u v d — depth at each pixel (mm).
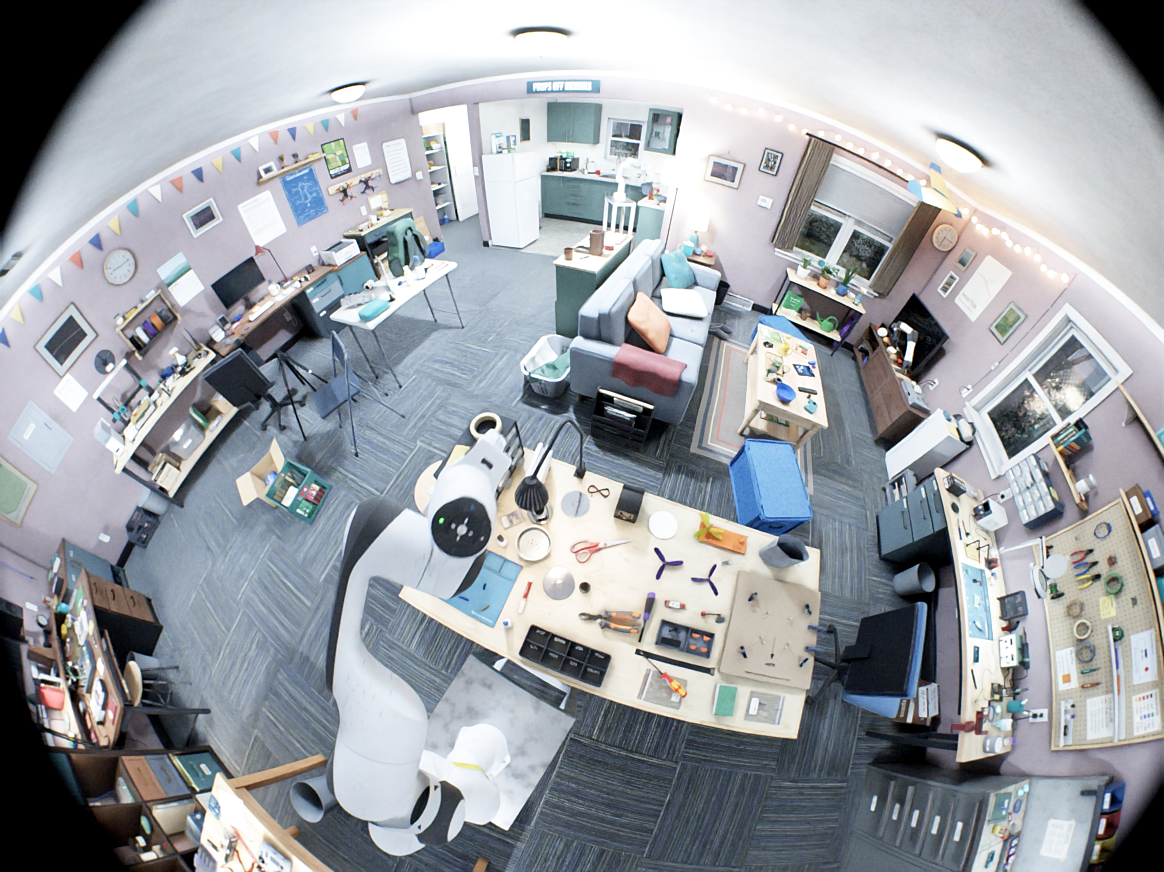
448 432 2198
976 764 599
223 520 1465
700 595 935
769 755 1174
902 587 1676
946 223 1827
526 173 3330
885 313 2932
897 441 2422
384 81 1348
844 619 1641
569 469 1157
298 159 1642
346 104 1701
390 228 1850
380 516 307
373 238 2841
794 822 907
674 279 2721
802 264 2982
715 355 3009
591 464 2167
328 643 231
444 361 2627
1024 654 663
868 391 2810
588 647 799
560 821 941
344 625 249
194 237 1083
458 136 3754
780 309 3312
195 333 1460
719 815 979
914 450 2075
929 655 1387
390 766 196
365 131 2153
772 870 726
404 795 195
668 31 811
